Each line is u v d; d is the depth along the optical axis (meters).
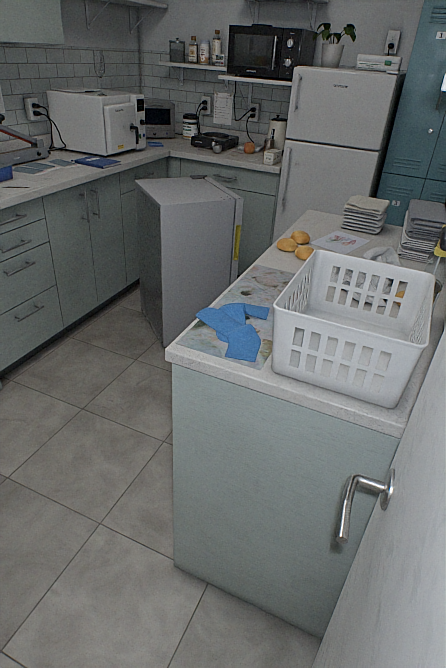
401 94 2.420
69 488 1.753
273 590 1.332
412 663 0.333
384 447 0.902
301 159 2.611
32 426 2.018
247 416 1.022
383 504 0.650
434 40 2.252
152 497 1.741
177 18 3.125
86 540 1.577
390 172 2.628
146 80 3.432
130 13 3.139
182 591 1.449
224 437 1.090
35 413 2.089
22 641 1.302
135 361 2.475
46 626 1.339
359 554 0.812
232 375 0.980
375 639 0.483
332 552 1.131
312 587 1.241
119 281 2.911
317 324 0.862
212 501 1.241
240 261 3.195
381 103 2.310
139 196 2.446
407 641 0.362
